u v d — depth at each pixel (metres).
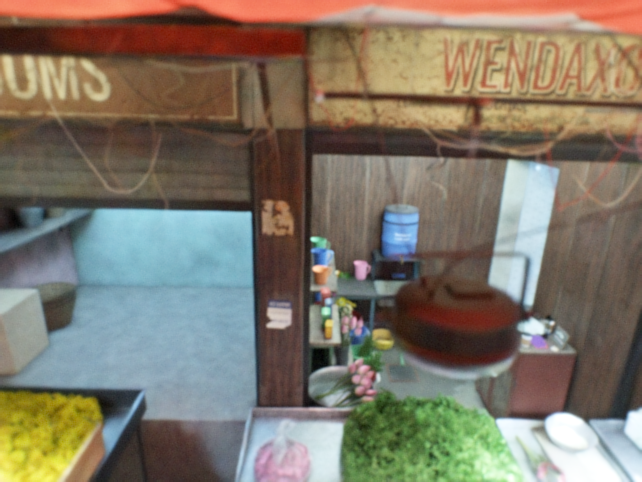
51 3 0.710
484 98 0.783
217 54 0.998
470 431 1.921
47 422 1.943
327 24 1.126
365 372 2.979
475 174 4.390
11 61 1.766
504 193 4.438
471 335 0.802
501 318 0.827
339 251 4.634
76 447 1.866
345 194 4.434
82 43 0.981
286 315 2.200
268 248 2.083
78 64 1.775
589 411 2.988
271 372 2.310
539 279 3.698
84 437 1.915
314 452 2.076
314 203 4.459
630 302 2.623
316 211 4.487
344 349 3.225
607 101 1.135
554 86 1.834
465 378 4.200
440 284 0.959
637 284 2.569
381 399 2.167
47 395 2.142
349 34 1.756
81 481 1.637
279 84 1.844
